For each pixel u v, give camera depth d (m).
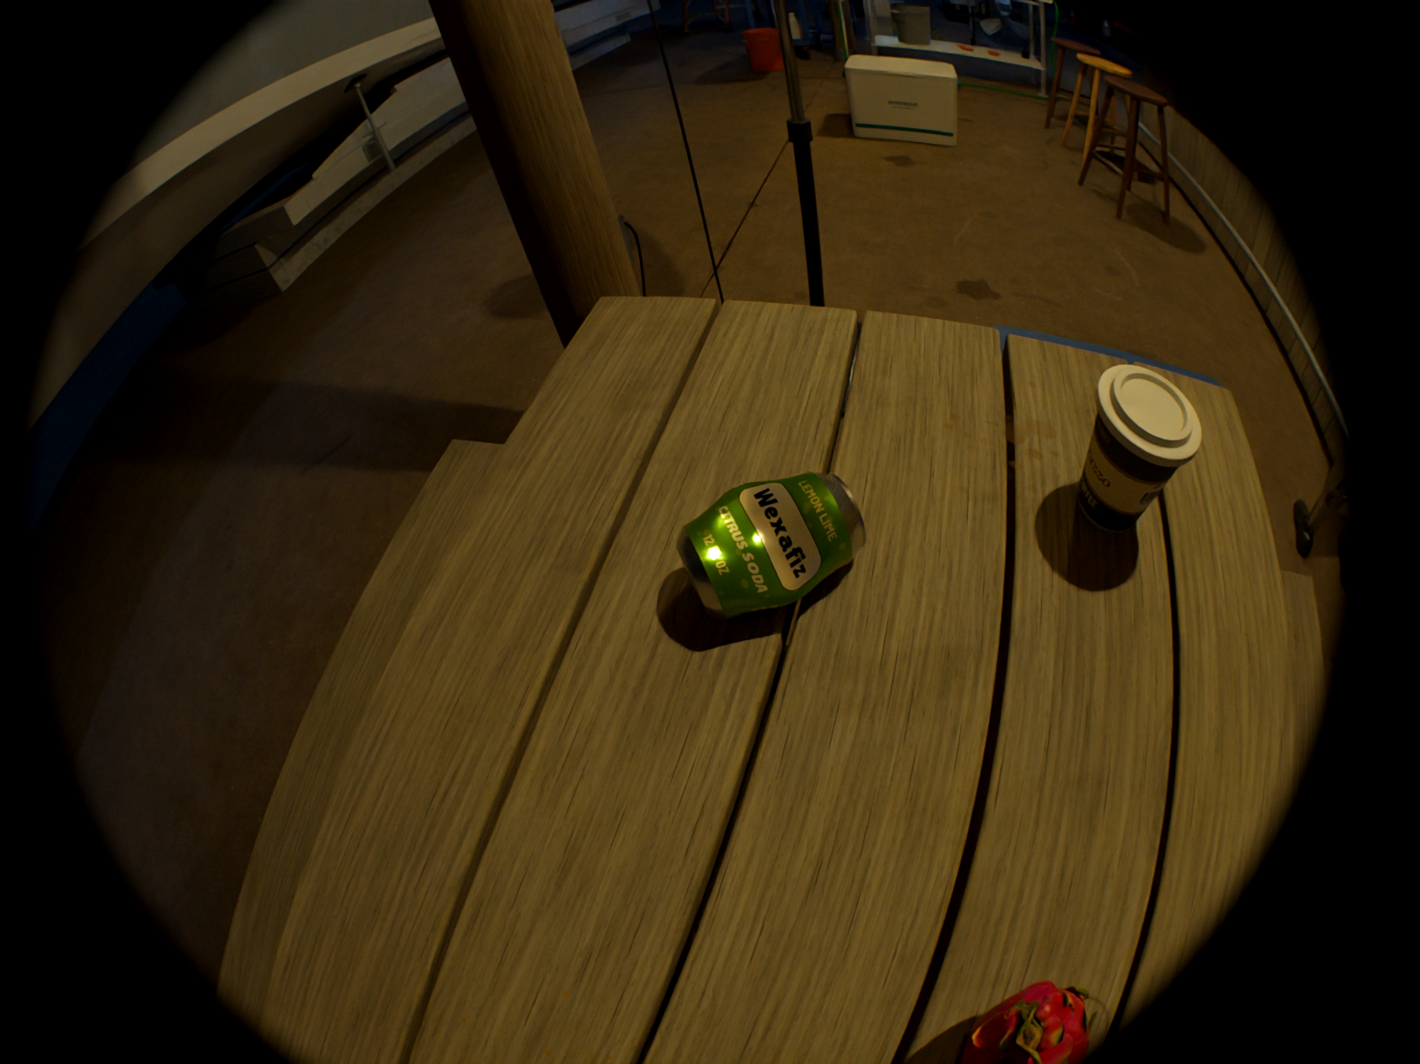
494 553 0.482
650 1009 0.270
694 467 0.493
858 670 0.373
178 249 2.074
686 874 0.319
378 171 3.427
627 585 0.442
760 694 0.378
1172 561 0.359
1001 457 0.441
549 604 0.445
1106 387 0.329
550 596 0.449
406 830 0.358
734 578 0.370
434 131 3.780
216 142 1.606
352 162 2.712
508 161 0.810
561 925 0.309
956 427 0.467
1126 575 0.361
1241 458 0.383
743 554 0.377
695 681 0.391
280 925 0.568
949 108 2.238
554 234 0.925
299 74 1.823
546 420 0.560
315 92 2.062
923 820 0.309
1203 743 0.274
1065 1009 0.160
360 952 0.302
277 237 2.833
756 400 0.523
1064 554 0.383
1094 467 0.361
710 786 0.349
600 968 0.289
